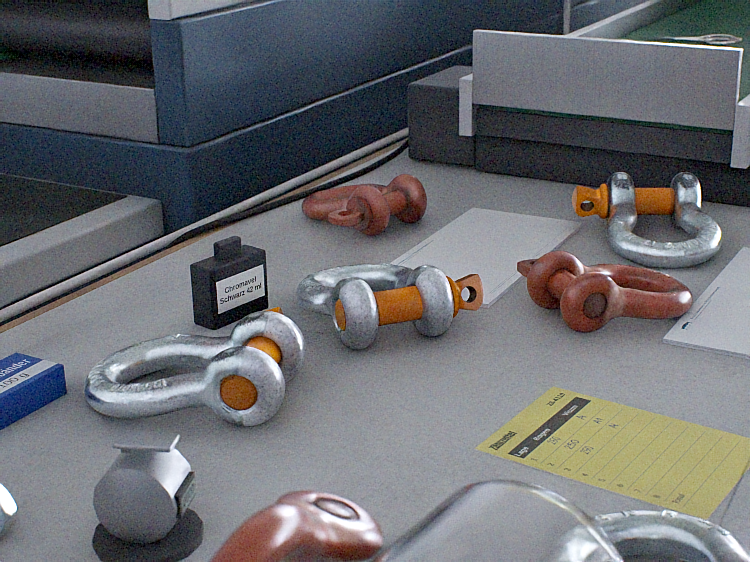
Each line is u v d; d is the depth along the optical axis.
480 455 0.744
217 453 0.753
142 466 0.634
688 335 0.901
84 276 1.128
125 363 0.836
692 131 1.169
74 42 1.357
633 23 1.672
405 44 1.619
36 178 1.383
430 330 0.898
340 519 0.492
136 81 1.294
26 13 1.389
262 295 0.964
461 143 1.333
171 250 1.110
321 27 1.436
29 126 1.366
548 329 0.924
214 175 1.302
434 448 0.754
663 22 1.731
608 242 1.068
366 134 1.568
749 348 0.877
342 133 1.516
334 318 0.901
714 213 1.183
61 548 0.657
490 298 0.977
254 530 0.431
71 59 1.421
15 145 1.383
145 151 1.287
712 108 1.142
